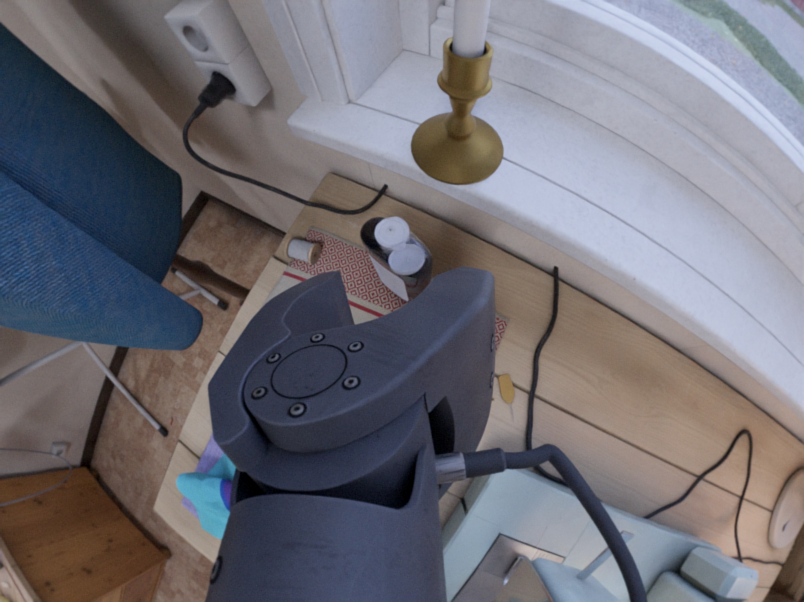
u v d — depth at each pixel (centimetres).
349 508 6.6
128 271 26.6
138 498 106.1
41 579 38.1
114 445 111.8
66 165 18.6
